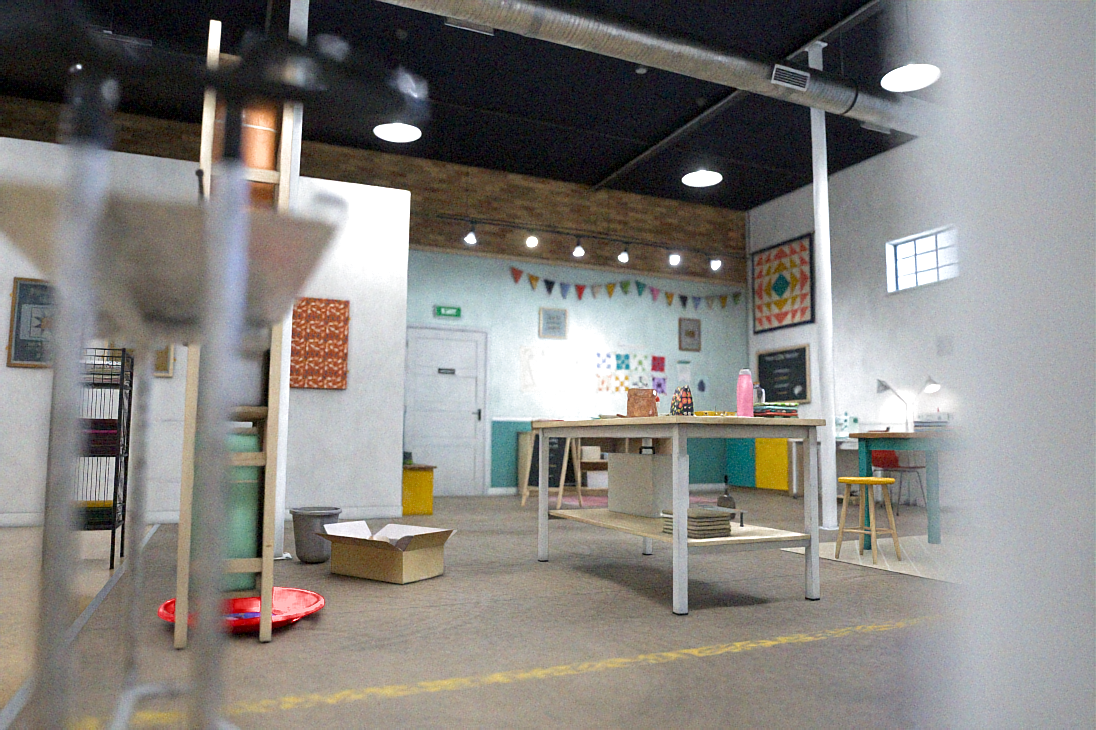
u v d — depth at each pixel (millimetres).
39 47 425
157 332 1262
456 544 4855
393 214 6662
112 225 728
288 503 6095
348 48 6540
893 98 5854
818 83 5534
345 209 699
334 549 3756
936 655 2349
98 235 724
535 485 7613
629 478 4127
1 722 1685
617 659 2317
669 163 9235
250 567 2454
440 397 9004
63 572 554
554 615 2902
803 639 2557
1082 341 146
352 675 2125
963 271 175
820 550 4655
